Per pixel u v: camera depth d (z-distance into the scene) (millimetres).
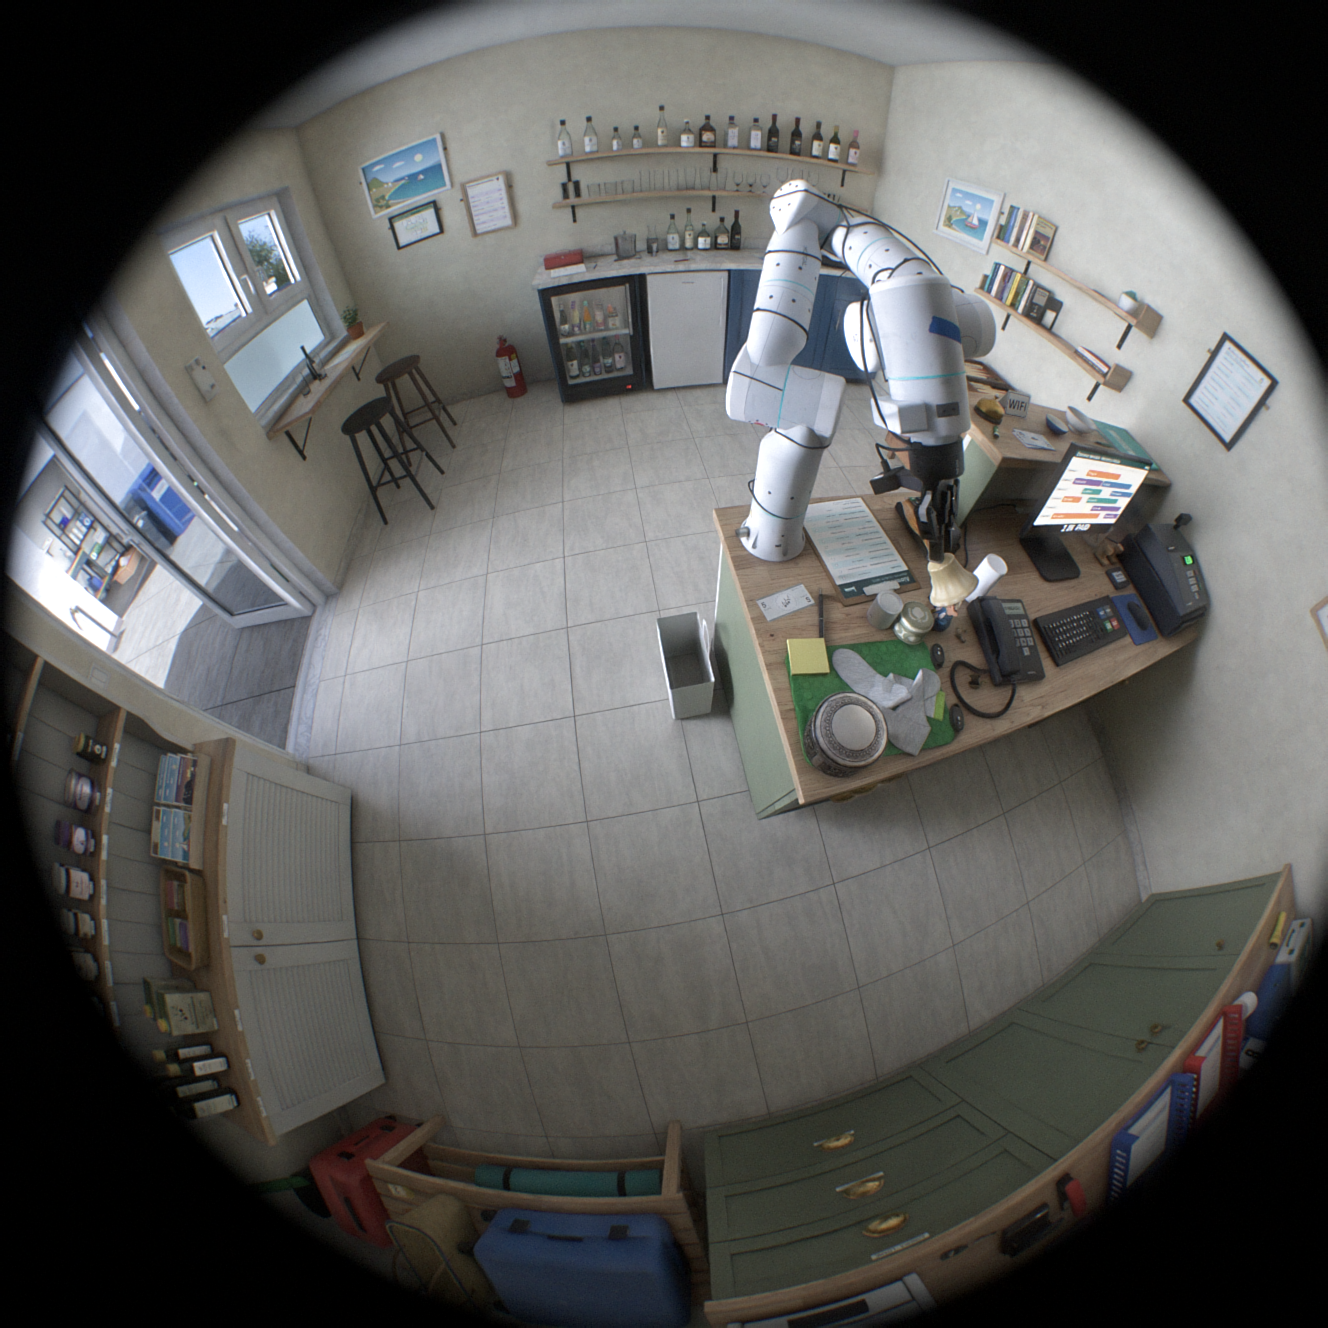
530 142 1178
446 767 1445
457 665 1647
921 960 1117
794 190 438
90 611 1348
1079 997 745
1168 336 605
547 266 1862
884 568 931
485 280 1948
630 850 1331
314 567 1637
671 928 1211
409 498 2172
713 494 2099
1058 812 1322
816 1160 559
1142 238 451
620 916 1226
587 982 1115
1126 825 1239
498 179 1340
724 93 1052
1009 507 1075
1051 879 1195
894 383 397
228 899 568
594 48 666
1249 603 612
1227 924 445
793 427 654
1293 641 427
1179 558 795
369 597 1826
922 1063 861
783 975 1129
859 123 1191
